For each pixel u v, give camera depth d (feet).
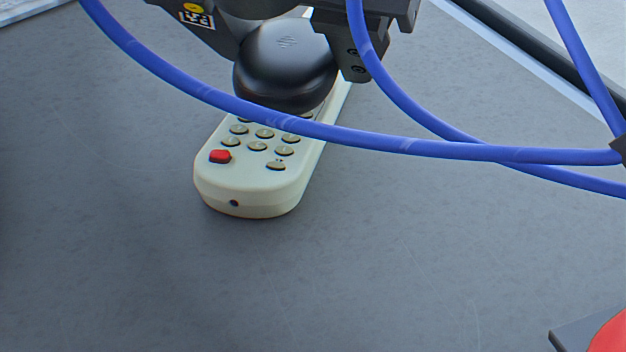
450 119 2.559
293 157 2.338
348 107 2.577
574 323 1.984
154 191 2.366
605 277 2.235
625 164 1.640
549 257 2.269
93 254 2.236
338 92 2.499
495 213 2.352
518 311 2.167
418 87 2.636
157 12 2.812
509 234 2.310
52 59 2.667
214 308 2.149
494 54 2.734
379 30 2.241
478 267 2.244
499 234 2.309
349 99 2.597
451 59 2.715
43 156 2.431
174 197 2.356
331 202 2.360
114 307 2.143
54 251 2.239
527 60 2.741
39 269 2.204
